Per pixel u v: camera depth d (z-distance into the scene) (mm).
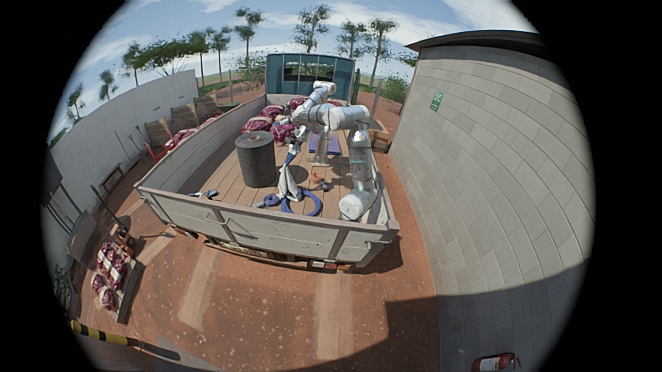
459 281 1139
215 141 1600
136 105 1930
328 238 746
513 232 601
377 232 669
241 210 643
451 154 1551
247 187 1269
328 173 1519
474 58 678
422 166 2259
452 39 811
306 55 2091
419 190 2315
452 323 976
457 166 1446
